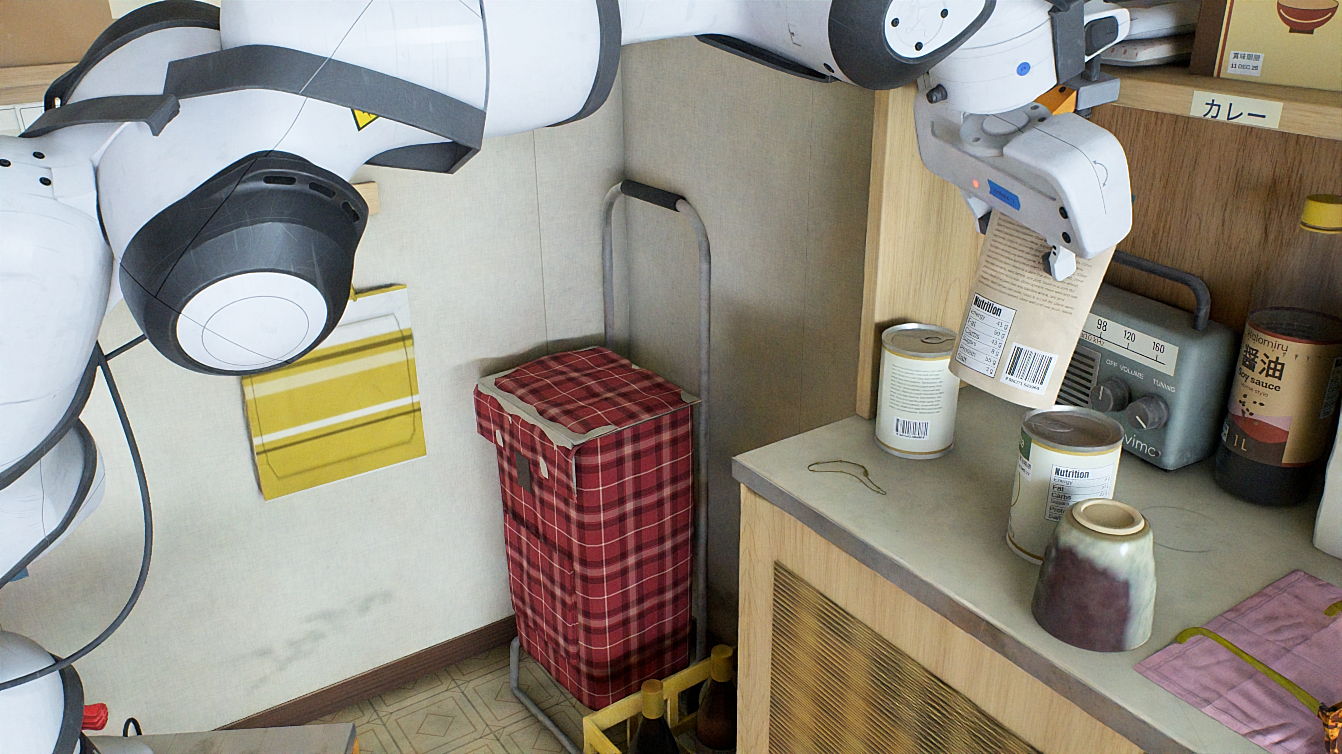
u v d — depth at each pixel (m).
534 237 1.872
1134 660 0.761
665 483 1.701
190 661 1.777
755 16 0.694
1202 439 0.994
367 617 1.941
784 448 1.059
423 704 1.983
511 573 1.868
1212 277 1.042
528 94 0.536
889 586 0.909
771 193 1.594
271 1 0.479
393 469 1.869
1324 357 0.885
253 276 0.491
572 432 1.591
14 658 0.715
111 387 0.637
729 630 2.010
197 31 0.560
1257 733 0.692
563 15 0.526
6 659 0.710
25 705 0.706
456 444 1.924
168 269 0.481
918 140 0.853
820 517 0.951
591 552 1.662
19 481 0.612
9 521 0.664
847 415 1.571
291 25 0.480
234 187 0.486
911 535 0.913
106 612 1.671
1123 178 0.696
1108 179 0.693
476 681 2.040
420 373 1.836
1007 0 0.663
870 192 1.029
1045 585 0.788
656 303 1.946
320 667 1.921
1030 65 0.689
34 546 0.700
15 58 1.356
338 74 0.486
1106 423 0.864
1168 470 1.004
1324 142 0.928
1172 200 1.058
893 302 1.074
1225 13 0.764
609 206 1.786
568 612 1.727
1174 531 0.914
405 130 0.529
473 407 1.918
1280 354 0.895
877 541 0.905
